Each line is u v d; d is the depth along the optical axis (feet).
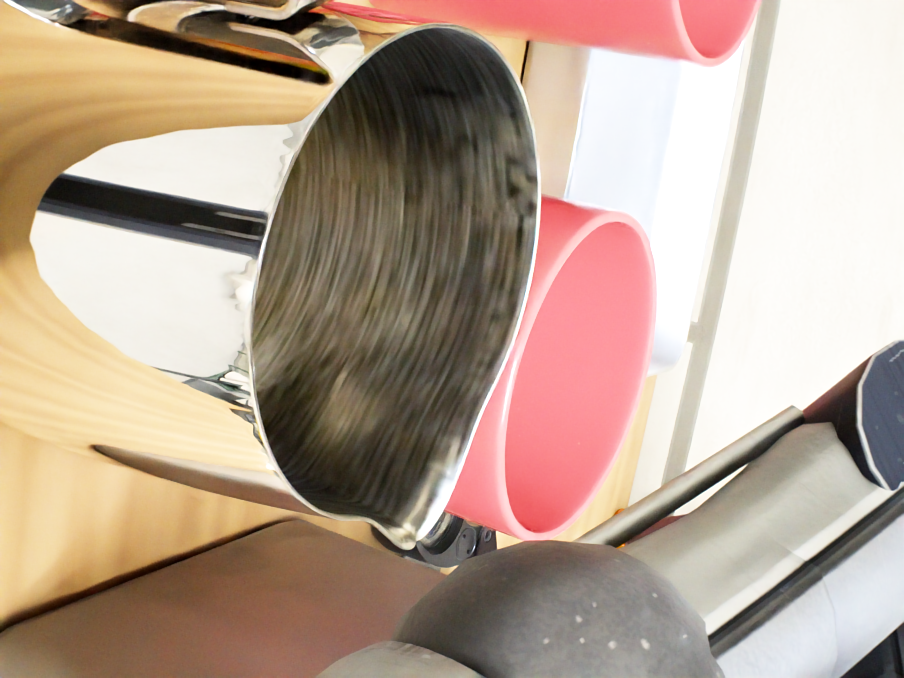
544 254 0.823
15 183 0.539
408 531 0.675
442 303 0.726
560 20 0.972
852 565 0.237
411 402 0.707
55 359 0.548
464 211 0.713
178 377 0.511
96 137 0.523
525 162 0.667
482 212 0.704
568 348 1.053
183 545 1.047
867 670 0.275
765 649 0.222
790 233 1.890
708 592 0.230
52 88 0.547
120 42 0.551
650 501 0.261
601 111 1.550
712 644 0.218
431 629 0.218
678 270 1.782
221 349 0.492
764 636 0.223
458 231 0.719
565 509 0.966
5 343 0.564
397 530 0.660
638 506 0.260
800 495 0.252
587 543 0.234
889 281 1.807
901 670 0.272
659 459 2.030
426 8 1.048
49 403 0.576
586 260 1.008
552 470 1.010
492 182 0.691
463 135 0.688
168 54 0.534
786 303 1.900
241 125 0.495
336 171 0.774
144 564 1.006
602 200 1.619
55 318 0.536
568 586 0.214
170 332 0.503
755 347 1.931
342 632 0.940
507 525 0.858
